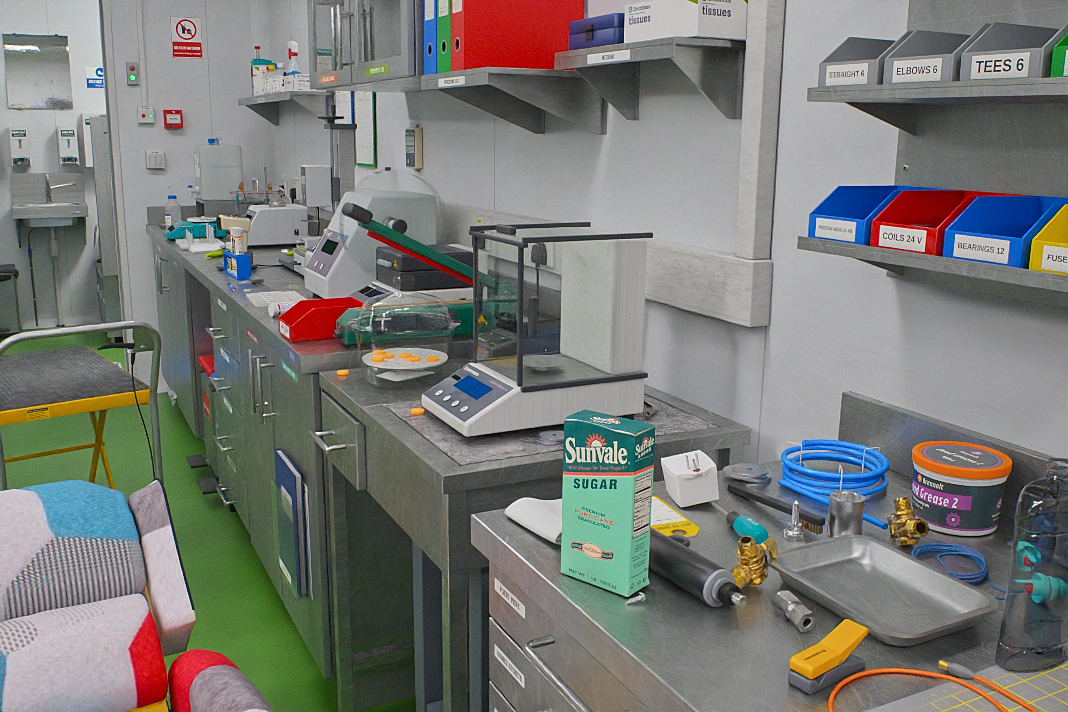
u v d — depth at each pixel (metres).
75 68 6.530
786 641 0.909
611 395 1.674
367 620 2.260
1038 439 1.249
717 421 1.717
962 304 1.337
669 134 1.920
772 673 0.854
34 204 6.507
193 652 1.715
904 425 1.350
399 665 2.334
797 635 0.920
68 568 1.719
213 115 4.979
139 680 1.653
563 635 1.052
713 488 1.232
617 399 1.682
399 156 3.344
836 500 1.136
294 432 2.283
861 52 1.320
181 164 4.959
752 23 1.611
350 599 2.229
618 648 0.906
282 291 2.867
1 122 6.397
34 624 1.640
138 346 2.516
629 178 2.064
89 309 6.883
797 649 0.895
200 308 3.909
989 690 0.822
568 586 1.017
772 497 1.230
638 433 0.958
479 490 1.490
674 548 1.021
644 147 2.003
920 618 0.951
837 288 1.549
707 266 1.774
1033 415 1.252
